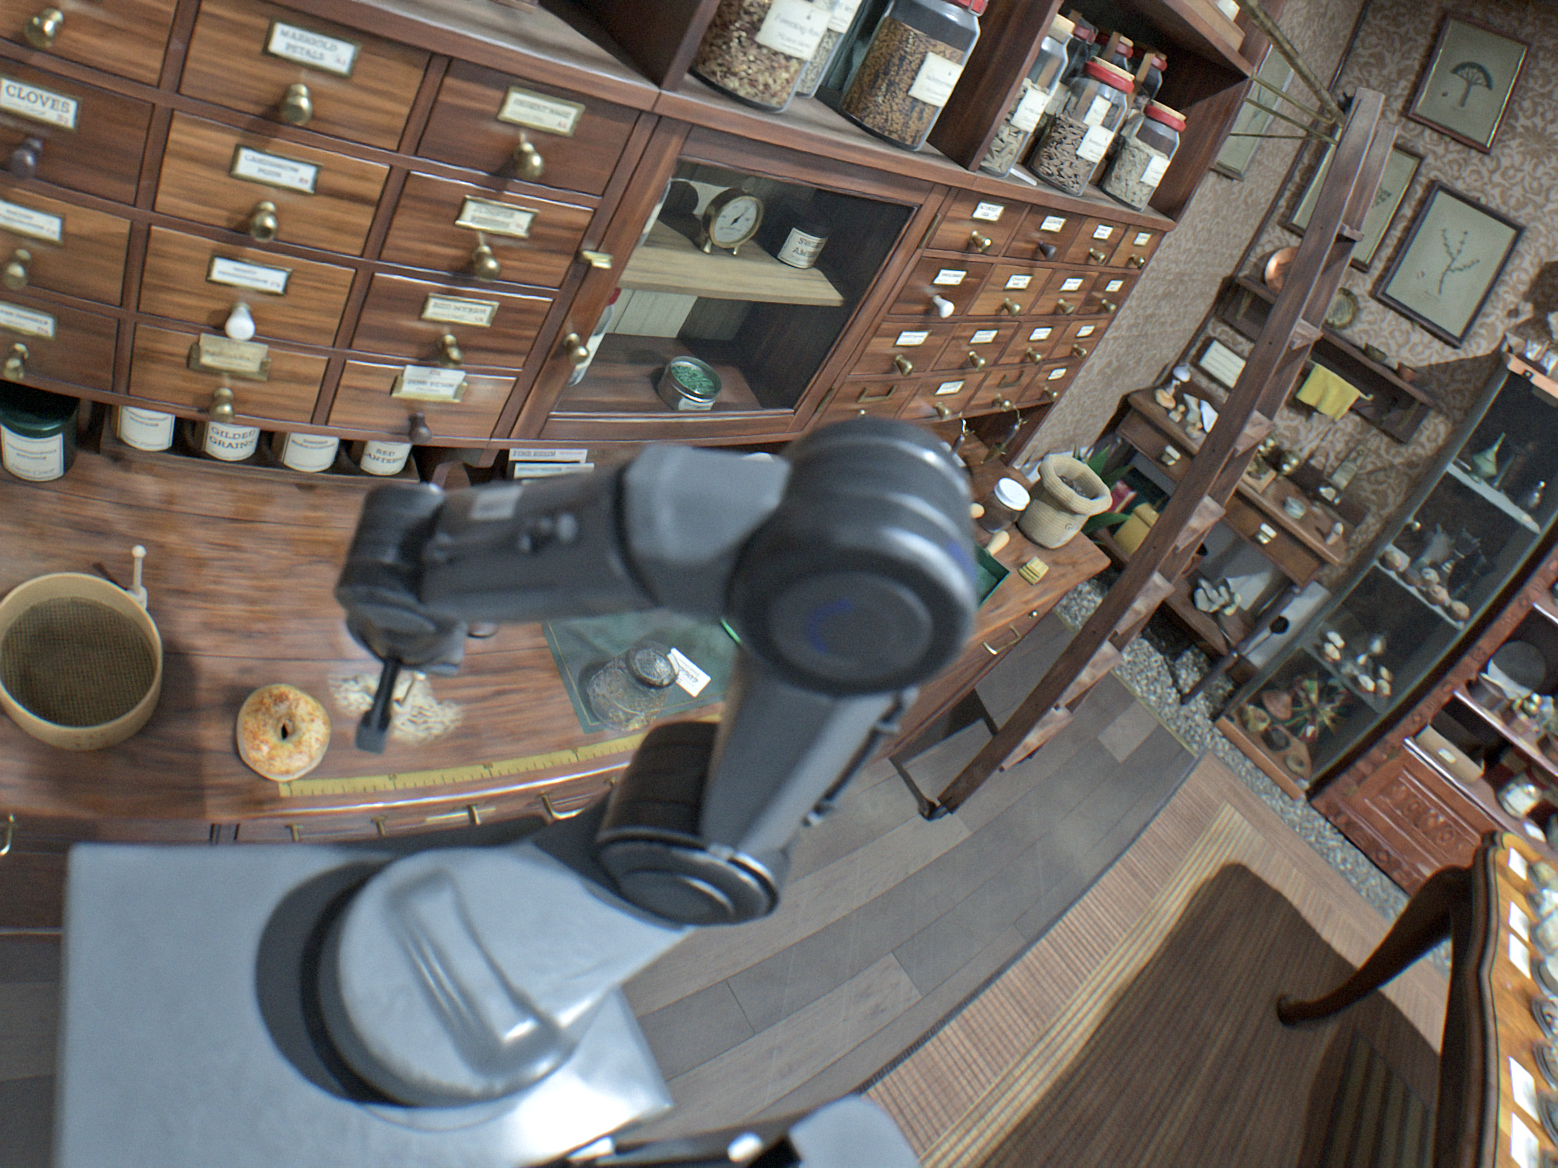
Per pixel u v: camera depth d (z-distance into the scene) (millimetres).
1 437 513
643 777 268
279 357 593
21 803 253
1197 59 1411
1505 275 1648
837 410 1009
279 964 155
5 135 430
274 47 515
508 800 548
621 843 230
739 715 220
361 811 408
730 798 218
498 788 486
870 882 971
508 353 706
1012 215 1032
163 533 579
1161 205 1382
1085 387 2123
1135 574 1145
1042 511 1194
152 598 503
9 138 433
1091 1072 509
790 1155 101
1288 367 1331
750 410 925
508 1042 132
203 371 561
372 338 631
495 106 615
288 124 541
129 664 425
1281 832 1088
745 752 216
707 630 792
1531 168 1674
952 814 1137
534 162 614
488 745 530
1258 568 1961
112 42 456
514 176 644
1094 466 1989
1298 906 830
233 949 152
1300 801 1203
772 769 213
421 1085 107
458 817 525
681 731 296
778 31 731
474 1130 110
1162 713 1612
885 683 200
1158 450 2181
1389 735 1132
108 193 482
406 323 642
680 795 250
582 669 670
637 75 677
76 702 360
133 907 147
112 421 638
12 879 296
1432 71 2069
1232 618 1835
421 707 543
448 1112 115
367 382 643
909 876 995
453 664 384
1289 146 2370
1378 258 2069
